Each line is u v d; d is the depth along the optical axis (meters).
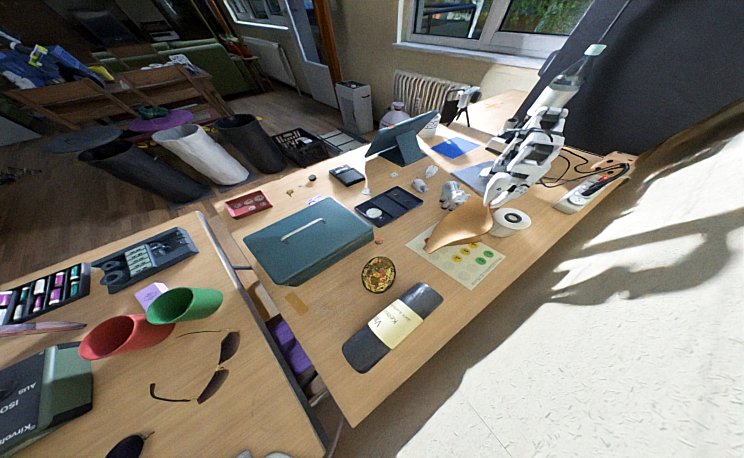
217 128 1.318
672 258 0.245
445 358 0.391
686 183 0.404
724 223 0.242
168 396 0.311
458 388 0.283
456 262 0.437
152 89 1.460
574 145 0.688
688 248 0.243
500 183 0.363
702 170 0.411
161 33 3.504
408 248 0.466
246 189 1.678
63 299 0.406
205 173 1.511
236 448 0.273
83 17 2.972
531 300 0.379
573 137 0.674
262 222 0.537
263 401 0.303
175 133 1.368
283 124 2.455
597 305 0.255
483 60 1.134
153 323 0.317
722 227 0.238
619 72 0.511
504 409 0.206
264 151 1.553
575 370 0.194
